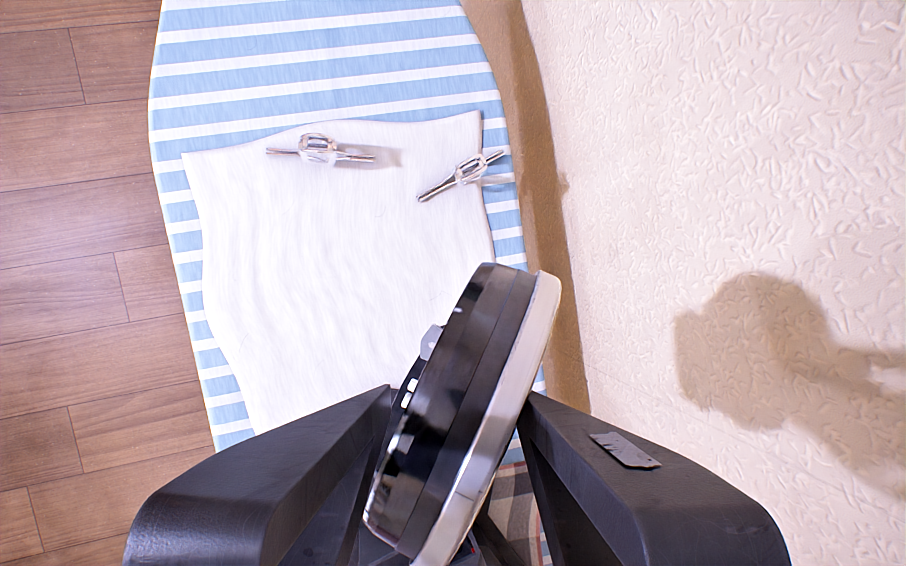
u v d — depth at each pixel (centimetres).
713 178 34.9
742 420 36.4
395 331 51.7
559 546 10.1
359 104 49.5
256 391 49.5
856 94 24.5
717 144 34.0
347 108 49.3
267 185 48.4
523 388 11.8
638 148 43.0
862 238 25.4
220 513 6.8
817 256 28.1
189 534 6.6
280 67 47.9
